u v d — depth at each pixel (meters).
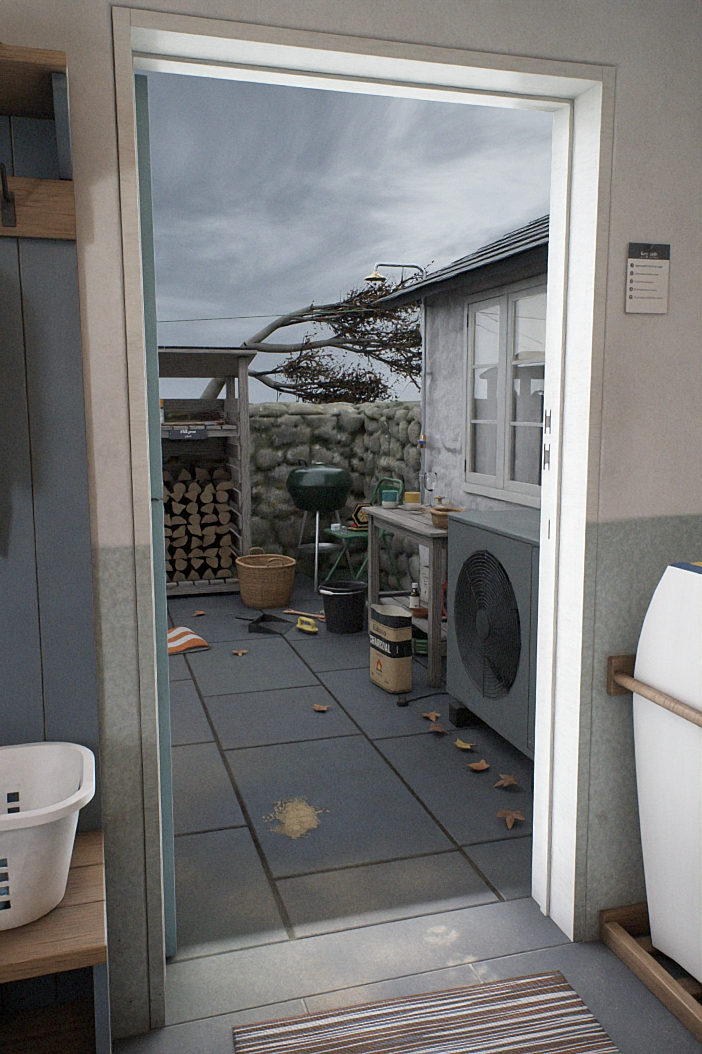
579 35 1.792
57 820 1.360
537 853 2.233
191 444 6.165
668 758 1.873
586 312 1.908
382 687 3.891
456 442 4.922
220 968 1.992
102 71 1.544
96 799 1.692
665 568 2.024
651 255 1.900
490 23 1.735
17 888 1.360
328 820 2.686
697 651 1.754
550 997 1.886
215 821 2.685
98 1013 1.375
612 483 1.953
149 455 1.860
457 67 1.737
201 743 3.304
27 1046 1.605
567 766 2.069
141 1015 1.794
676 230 1.916
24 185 1.498
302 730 3.419
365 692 3.863
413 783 2.944
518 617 3.226
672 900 1.926
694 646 1.763
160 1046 1.758
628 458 1.957
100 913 1.420
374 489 5.850
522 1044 1.751
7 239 1.519
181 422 5.685
